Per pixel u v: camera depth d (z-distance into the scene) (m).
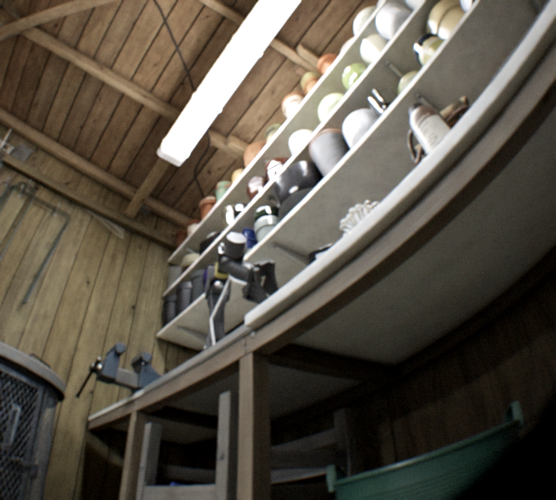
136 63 2.228
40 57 2.251
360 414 0.923
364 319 0.728
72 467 1.152
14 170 2.241
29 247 1.936
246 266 1.074
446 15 1.089
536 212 0.545
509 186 0.510
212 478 0.882
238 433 0.646
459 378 0.708
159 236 2.531
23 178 2.253
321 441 0.827
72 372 1.547
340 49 2.051
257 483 0.470
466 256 0.612
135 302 2.087
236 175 2.115
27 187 2.176
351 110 1.452
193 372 0.866
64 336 1.675
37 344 1.552
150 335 1.971
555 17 0.337
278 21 1.638
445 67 1.022
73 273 1.993
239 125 2.387
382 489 0.354
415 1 1.241
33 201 2.179
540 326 0.569
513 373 0.567
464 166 0.464
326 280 0.635
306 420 1.072
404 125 1.152
